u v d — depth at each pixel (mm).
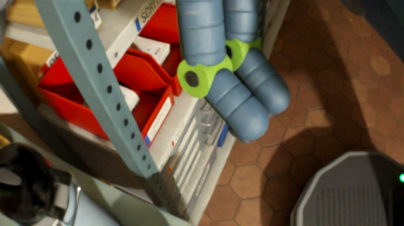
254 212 1342
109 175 907
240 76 122
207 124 881
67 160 866
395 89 1613
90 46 312
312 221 1047
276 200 1362
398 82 1638
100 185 501
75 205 291
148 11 401
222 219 1338
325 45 1806
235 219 1333
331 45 1805
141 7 386
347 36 1841
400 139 1450
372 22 92
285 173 1423
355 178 1112
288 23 1915
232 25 115
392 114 1532
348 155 1165
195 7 101
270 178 1420
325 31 1868
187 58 112
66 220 277
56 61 628
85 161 907
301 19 1931
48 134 754
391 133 1472
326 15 1946
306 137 1508
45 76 609
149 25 752
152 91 689
